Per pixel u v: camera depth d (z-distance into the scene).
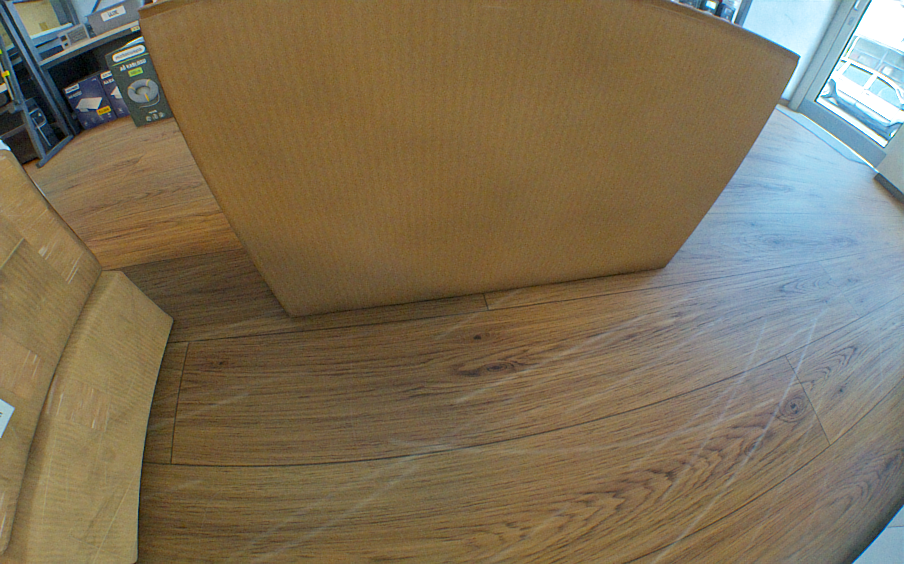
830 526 0.236
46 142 0.877
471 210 0.349
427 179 0.305
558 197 0.355
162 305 0.453
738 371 0.414
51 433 0.183
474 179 0.315
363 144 0.261
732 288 0.522
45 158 0.846
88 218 0.598
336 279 0.401
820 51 1.397
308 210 0.306
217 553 0.247
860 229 0.737
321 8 0.163
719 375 0.411
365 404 0.382
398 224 0.346
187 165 0.729
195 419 0.348
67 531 0.150
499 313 0.474
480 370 0.417
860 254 0.640
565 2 0.181
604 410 0.384
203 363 0.398
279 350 0.421
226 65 0.177
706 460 0.333
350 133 0.250
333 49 0.190
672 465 0.333
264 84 0.198
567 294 0.499
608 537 0.283
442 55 0.209
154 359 0.373
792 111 1.845
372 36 0.188
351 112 0.235
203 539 0.255
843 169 1.131
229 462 0.320
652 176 0.348
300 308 0.437
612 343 0.446
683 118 0.282
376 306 0.469
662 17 0.190
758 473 0.312
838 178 1.014
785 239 0.636
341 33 0.181
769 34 1.389
